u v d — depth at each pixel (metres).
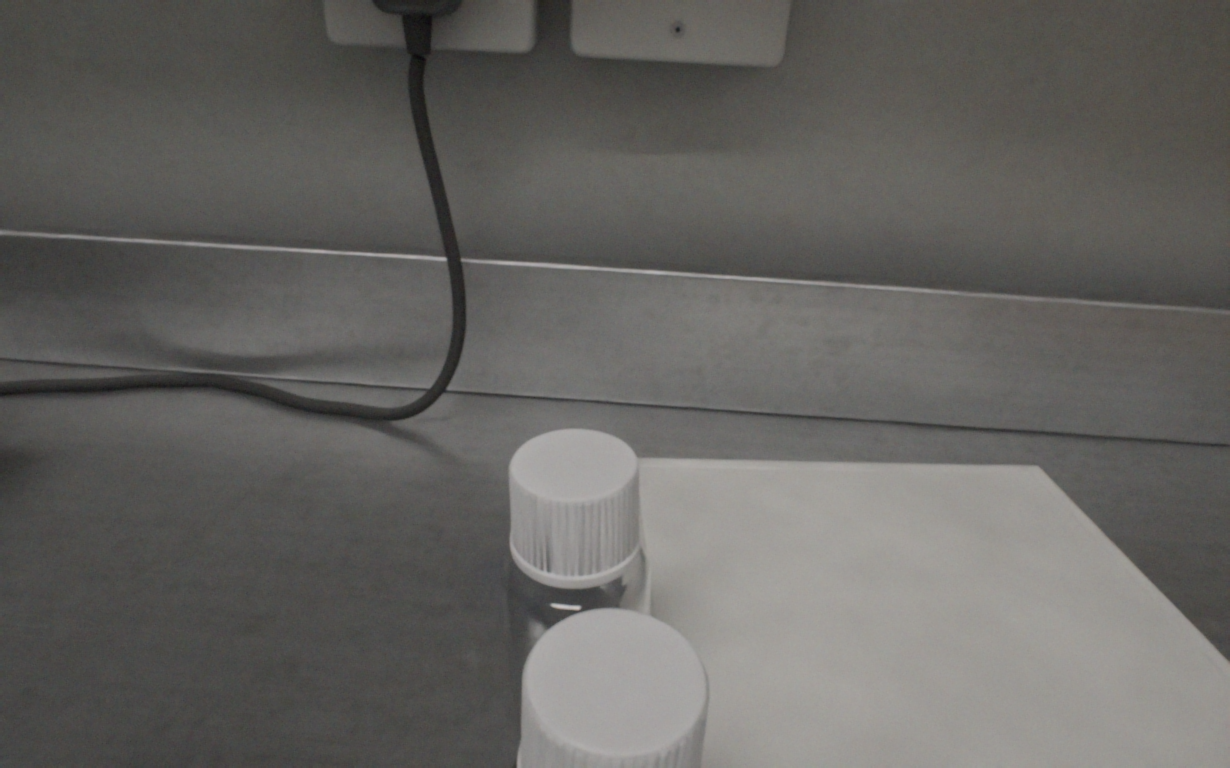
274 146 0.356
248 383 0.359
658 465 0.318
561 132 0.346
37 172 0.368
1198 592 0.267
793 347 0.351
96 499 0.284
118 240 0.346
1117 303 0.333
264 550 0.263
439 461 0.319
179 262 0.349
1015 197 0.347
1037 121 0.332
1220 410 0.353
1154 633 0.243
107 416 0.337
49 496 0.284
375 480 0.304
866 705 0.213
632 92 0.337
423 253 0.344
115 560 0.255
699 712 0.112
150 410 0.344
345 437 0.332
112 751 0.192
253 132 0.354
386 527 0.278
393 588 0.250
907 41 0.321
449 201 0.364
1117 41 0.316
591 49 0.296
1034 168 0.341
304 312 0.357
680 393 0.365
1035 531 0.289
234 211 0.372
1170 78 0.321
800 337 0.348
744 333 0.349
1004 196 0.347
